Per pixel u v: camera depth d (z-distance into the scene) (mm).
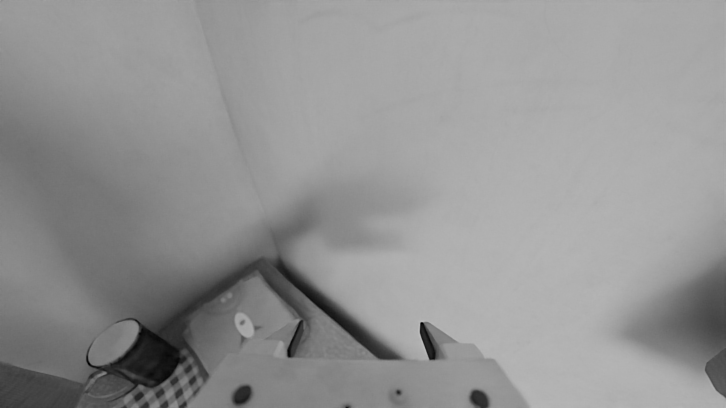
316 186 362
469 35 141
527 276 200
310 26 216
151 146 357
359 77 211
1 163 224
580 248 160
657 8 87
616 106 113
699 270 118
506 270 212
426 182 222
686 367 145
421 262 289
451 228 230
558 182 150
